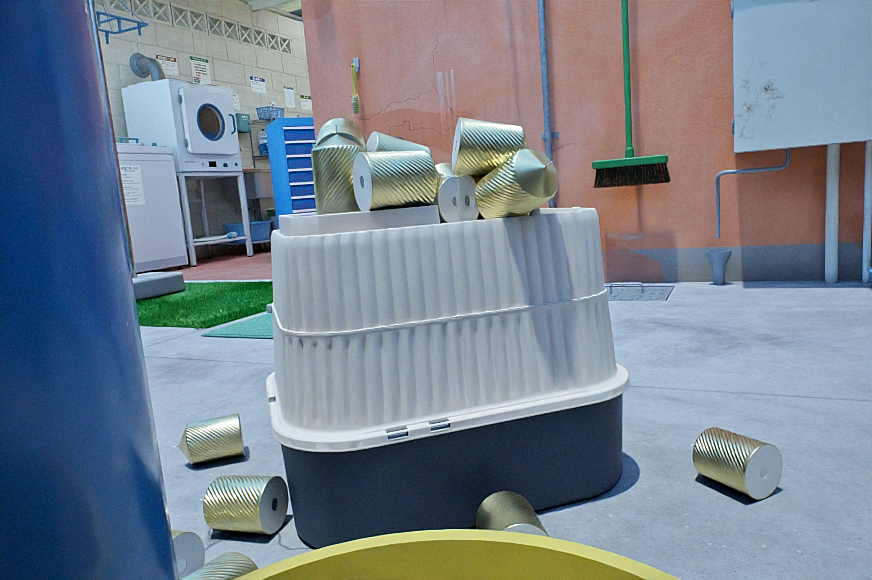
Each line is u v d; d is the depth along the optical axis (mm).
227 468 991
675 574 639
